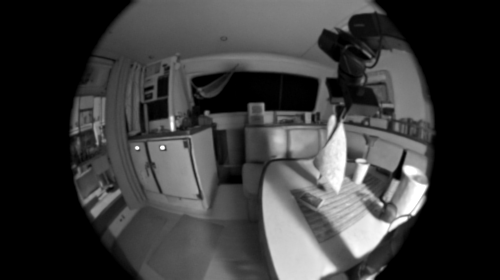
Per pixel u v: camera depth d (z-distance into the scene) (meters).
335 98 0.194
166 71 1.093
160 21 0.345
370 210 0.193
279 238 0.221
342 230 0.183
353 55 0.100
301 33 0.780
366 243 0.092
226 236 0.757
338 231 0.187
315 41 0.860
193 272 0.321
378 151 0.674
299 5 0.382
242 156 3.349
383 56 0.410
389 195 0.156
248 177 1.055
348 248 0.116
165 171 0.824
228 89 1.840
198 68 1.467
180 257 0.421
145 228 0.539
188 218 0.886
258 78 1.770
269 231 0.249
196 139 0.924
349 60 0.114
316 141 1.385
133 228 0.439
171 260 0.354
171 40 0.707
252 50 1.274
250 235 0.779
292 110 2.157
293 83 1.841
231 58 1.450
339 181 0.267
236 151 3.303
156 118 1.201
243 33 0.877
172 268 0.277
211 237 0.710
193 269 0.352
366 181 0.353
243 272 0.410
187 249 0.524
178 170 0.830
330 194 0.357
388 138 0.599
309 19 0.527
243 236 0.767
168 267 0.267
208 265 0.427
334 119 0.271
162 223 0.711
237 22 0.682
